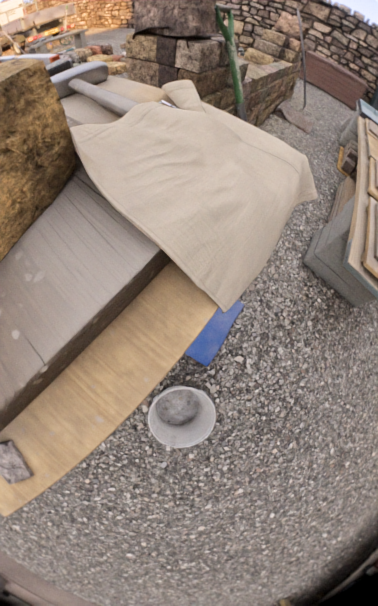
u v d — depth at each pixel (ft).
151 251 0.484
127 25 12.926
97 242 0.489
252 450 2.027
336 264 2.769
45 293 0.430
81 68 1.040
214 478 1.844
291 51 4.325
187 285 0.603
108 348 0.520
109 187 0.478
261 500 1.554
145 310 0.569
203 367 2.603
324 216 3.813
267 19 7.492
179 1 1.438
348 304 2.972
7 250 0.463
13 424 0.391
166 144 0.665
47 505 1.388
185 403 2.370
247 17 8.098
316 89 7.796
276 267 3.245
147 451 2.042
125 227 0.508
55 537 1.011
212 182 0.628
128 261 0.471
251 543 1.045
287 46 4.440
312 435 2.027
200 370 2.585
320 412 2.191
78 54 7.393
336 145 5.222
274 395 2.395
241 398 2.390
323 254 2.868
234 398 2.384
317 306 2.978
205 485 1.789
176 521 1.449
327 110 6.562
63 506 1.442
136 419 2.266
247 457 1.979
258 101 4.150
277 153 0.846
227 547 1.049
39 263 0.460
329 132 5.560
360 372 2.409
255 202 0.641
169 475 1.882
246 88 3.284
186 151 0.672
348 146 4.654
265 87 3.992
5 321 0.394
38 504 1.370
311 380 2.453
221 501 1.626
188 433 1.930
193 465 1.959
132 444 2.095
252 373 2.560
